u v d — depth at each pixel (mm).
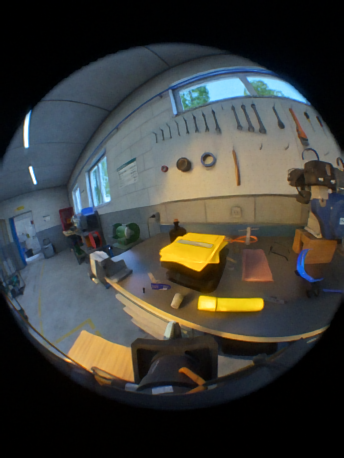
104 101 781
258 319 187
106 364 117
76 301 1115
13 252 1327
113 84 533
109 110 1013
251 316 205
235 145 589
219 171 715
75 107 611
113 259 528
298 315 124
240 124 490
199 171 790
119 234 1034
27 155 698
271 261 399
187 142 752
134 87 701
